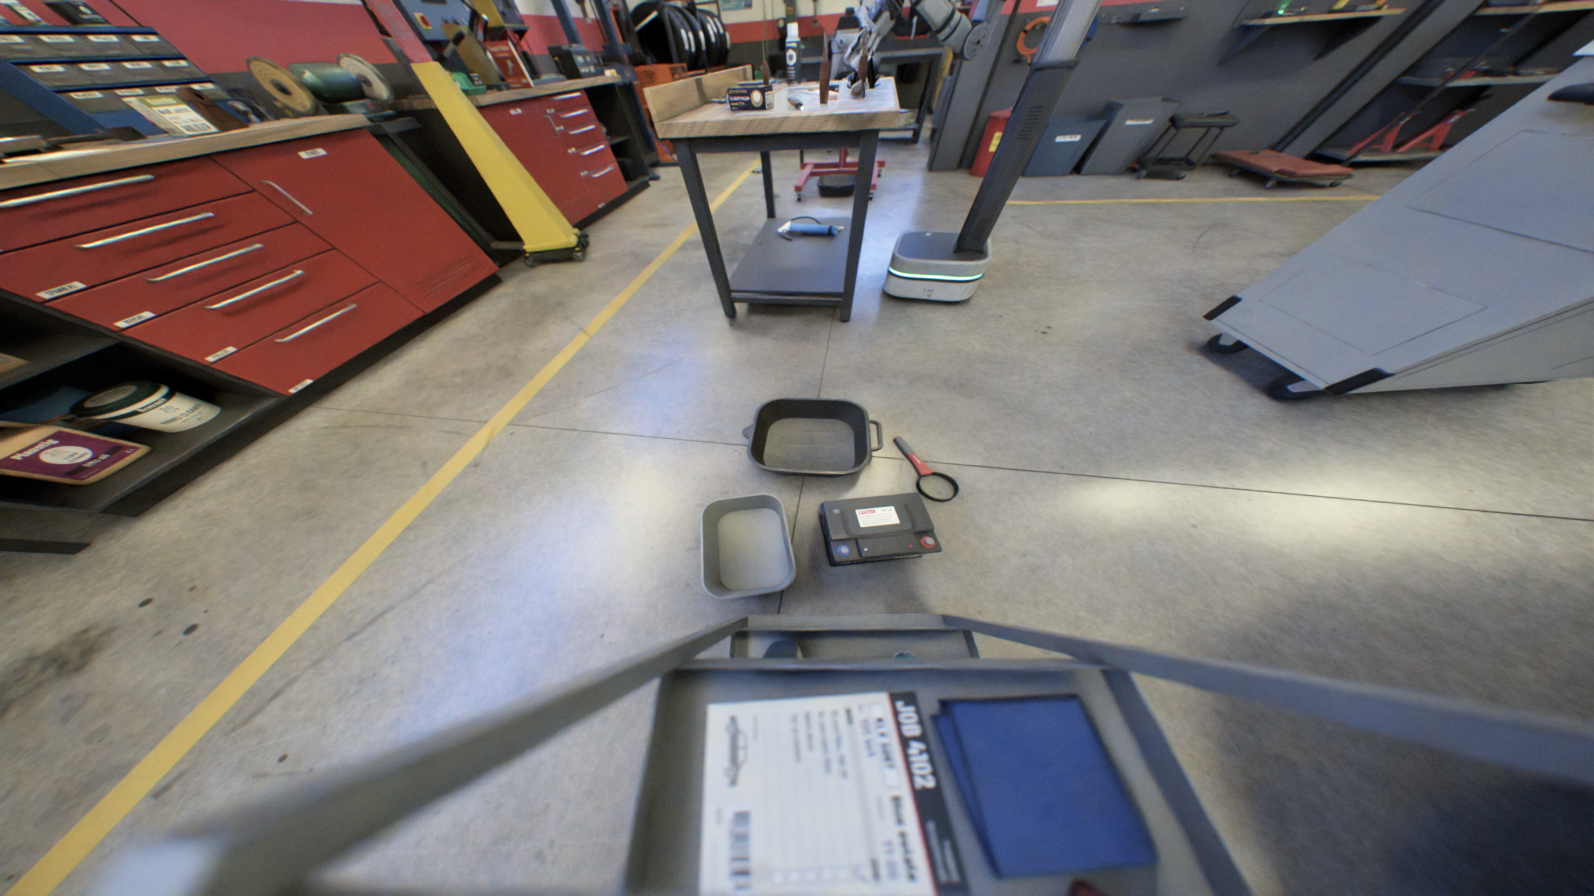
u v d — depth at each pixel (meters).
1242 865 0.534
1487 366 0.894
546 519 1.007
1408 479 0.942
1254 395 1.175
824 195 2.896
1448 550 0.817
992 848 0.263
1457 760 0.595
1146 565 0.832
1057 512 0.935
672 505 1.015
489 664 0.771
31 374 0.920
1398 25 2.224
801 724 0.325
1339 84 2.481
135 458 1.127
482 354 1.608
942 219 2.430
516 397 1.385
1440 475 0.944
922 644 0.631
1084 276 1.782
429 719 0.711
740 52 5.678
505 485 1.097
